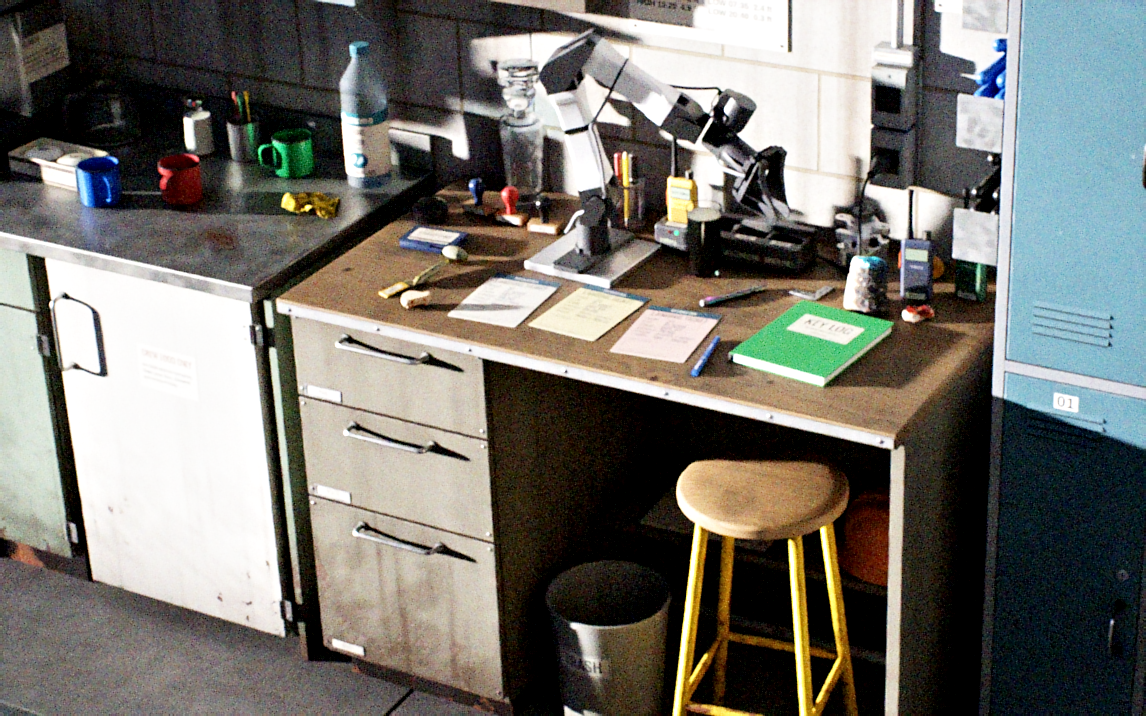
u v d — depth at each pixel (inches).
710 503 164.08
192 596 196.57
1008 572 162.41
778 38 175.01
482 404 169.99
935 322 166.36
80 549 202.44
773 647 177.79
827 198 178.61
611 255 177.52
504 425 172.73
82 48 211.16
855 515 179.56
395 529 179.44
